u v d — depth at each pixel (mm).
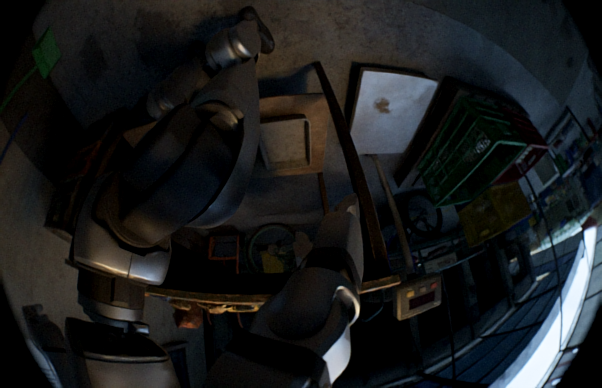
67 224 294
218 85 198
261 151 703
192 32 473
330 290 101
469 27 436
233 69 241
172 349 1038
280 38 568
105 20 250
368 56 647
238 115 205
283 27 532
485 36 437
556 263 687
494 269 3582
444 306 4103
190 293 237
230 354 60
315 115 638
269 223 2013
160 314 1145
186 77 420
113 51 383
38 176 260
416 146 1133
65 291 324
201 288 253
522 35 306
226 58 284
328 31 557
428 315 4819
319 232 162
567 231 2125
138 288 128
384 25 525
